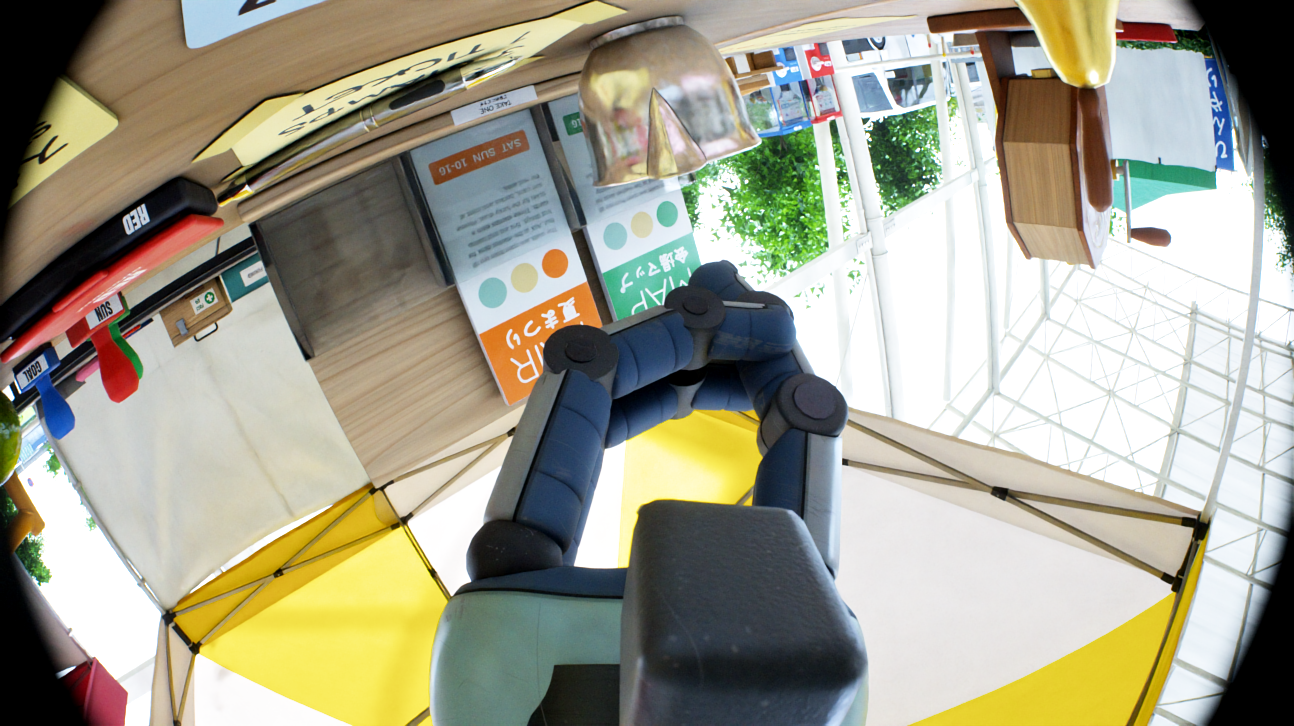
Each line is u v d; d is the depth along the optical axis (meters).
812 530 0.125
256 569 2.400
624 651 0.050
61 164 0.058
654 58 0.222
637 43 0.224
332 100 0.151
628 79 0.226
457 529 2.838
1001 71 0.532
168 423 2.067
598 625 0.092
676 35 0.226
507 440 3.153
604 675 0.083
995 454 1.672
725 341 0.153
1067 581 1.452
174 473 2.119
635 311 0.509
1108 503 1.347
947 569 1.756
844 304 6.666
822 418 0.146
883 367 6.367
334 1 0.076
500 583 0.098
